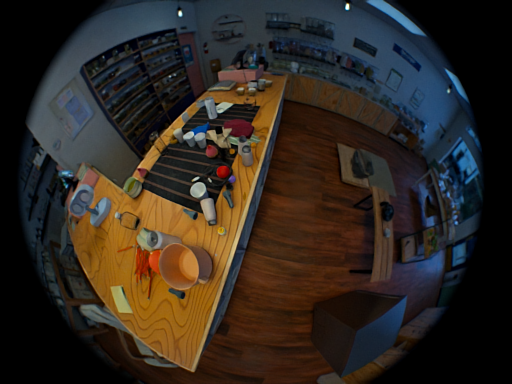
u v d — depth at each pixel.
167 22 0.939
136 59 0.937
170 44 1.435
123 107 1.295
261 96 1.063
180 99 2.567
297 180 1.747
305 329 0.783
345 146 1.936
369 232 1.296
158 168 0.683
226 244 0.483
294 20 1.282
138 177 0.659
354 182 1.581
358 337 0.230
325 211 1.510
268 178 1.775
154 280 0.383
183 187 0.613
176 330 0.264
